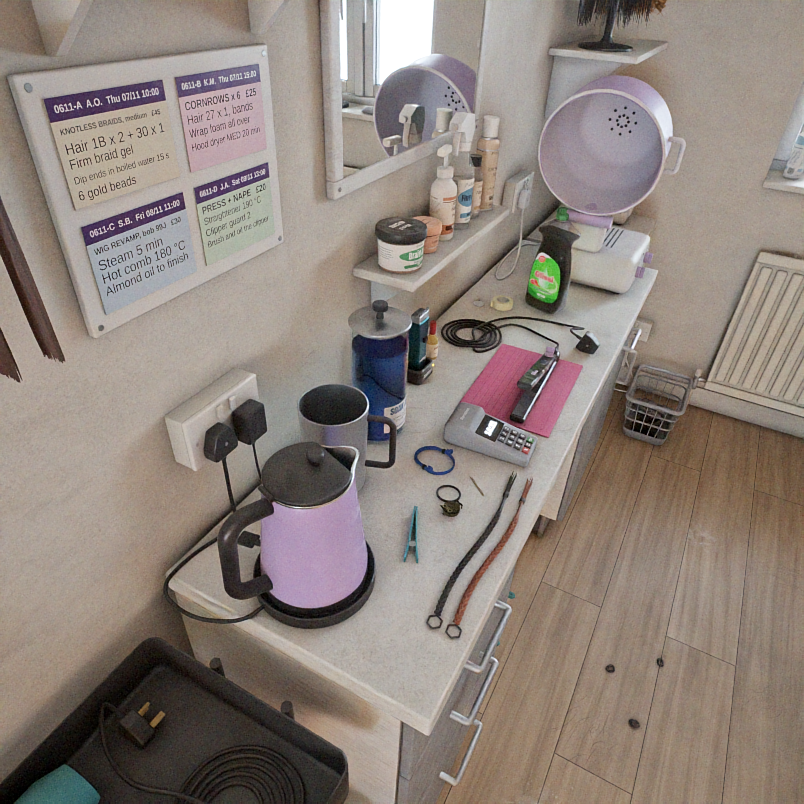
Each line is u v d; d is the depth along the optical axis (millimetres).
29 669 752
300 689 885
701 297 2439
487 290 1716
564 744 1500
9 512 657
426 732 760
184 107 675
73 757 778
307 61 848
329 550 782
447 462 1127
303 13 811
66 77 552
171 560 934
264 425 915
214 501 985
